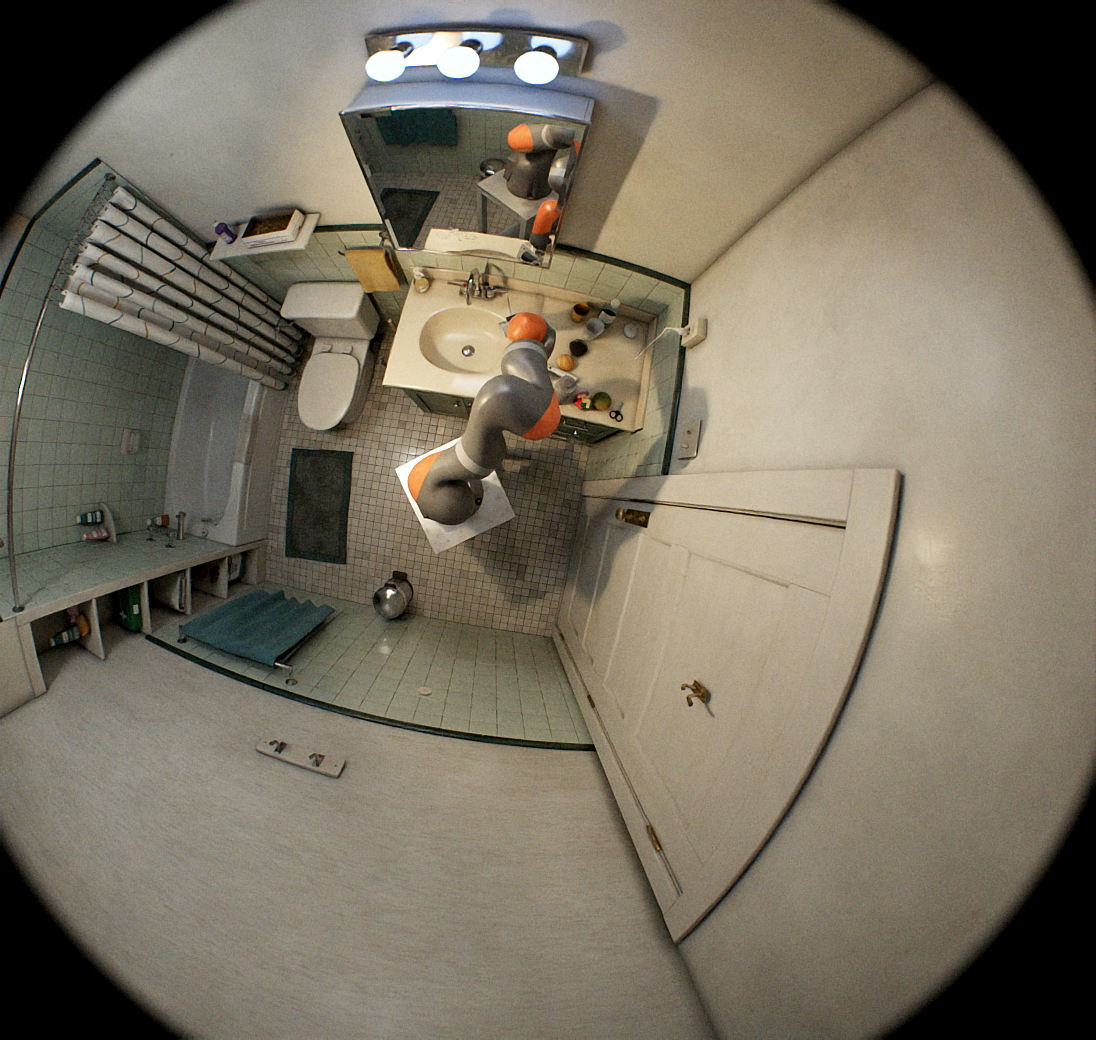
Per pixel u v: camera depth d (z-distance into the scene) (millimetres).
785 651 577
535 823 921
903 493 369
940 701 246
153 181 397
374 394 2256
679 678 945
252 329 1544
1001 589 191
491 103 426
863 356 437
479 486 1534
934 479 312
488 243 978
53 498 812
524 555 2479
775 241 644
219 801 616
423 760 1115
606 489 1878
